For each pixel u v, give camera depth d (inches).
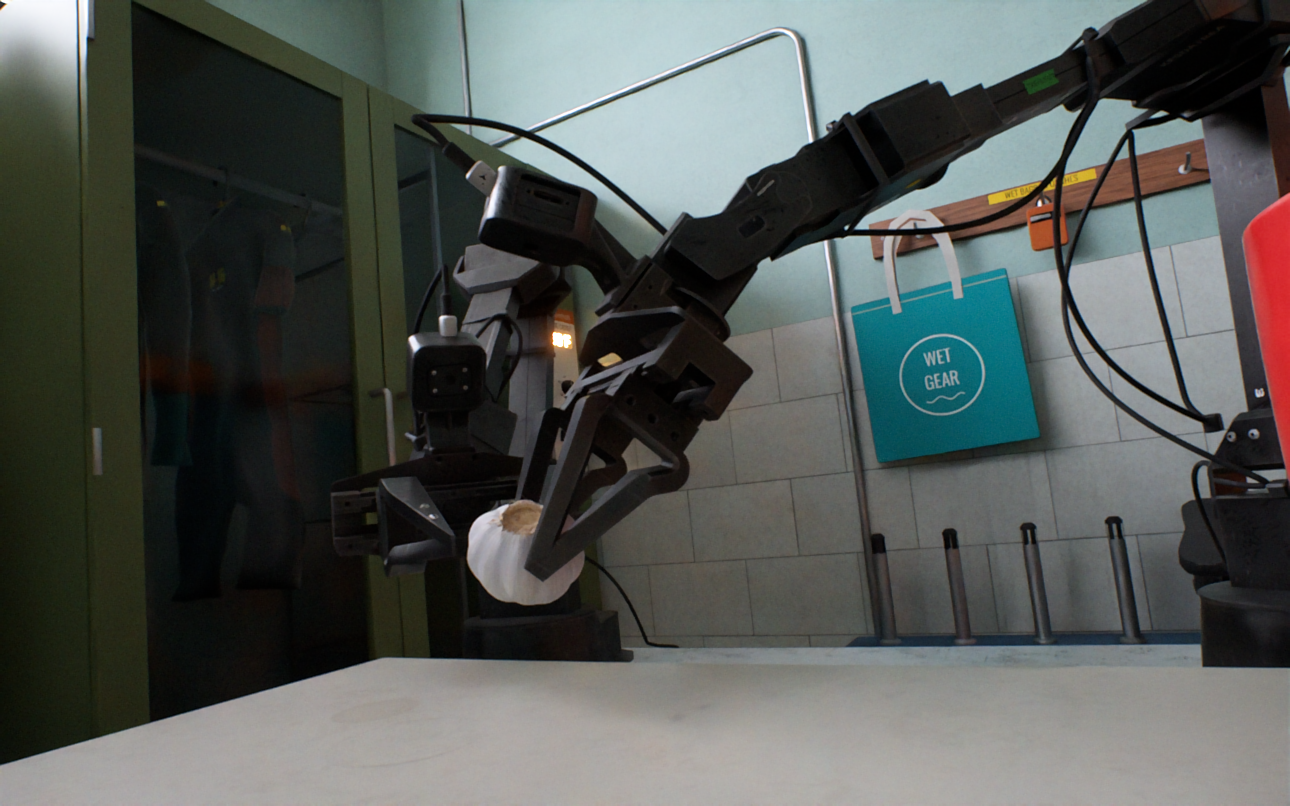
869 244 76.48
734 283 14.87
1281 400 2.48
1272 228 2.40
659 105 89.40
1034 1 69.91
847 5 78.74
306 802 9.21
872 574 74.02
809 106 79.57
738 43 83.84
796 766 8.79
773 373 80.86
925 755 8.69
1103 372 65.81
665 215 88.27
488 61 103.07
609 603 89.43
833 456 77.26
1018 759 8.26
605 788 8.73
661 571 86.27
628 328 13.73
